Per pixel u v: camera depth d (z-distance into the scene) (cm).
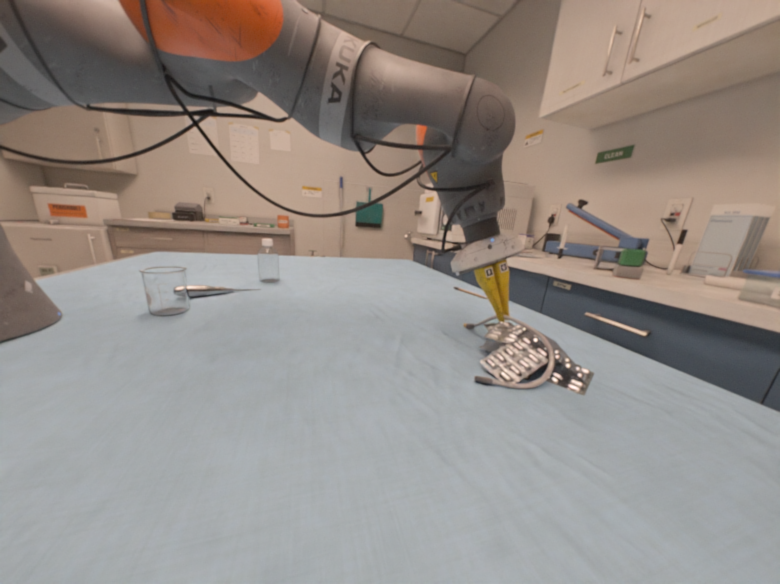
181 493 20.7
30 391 30.3
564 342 55.6
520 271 98.3
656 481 24.8
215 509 19.8
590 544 19.3
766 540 20.4
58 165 174.0
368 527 19.4
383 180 244.9
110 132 168.6
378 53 35.8
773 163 80.1
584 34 102.0
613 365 47.0
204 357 40.0
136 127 188.7
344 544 18.2
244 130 206.0
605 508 22.0
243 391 33.1
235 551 17.4
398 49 219.0
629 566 18.1
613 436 30.1
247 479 22.2
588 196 133.5
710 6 70.0
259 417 29.1
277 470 23.2
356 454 25.4
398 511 20.6
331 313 62.6
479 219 43.4
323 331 52.3
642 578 17.5
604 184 126.2
